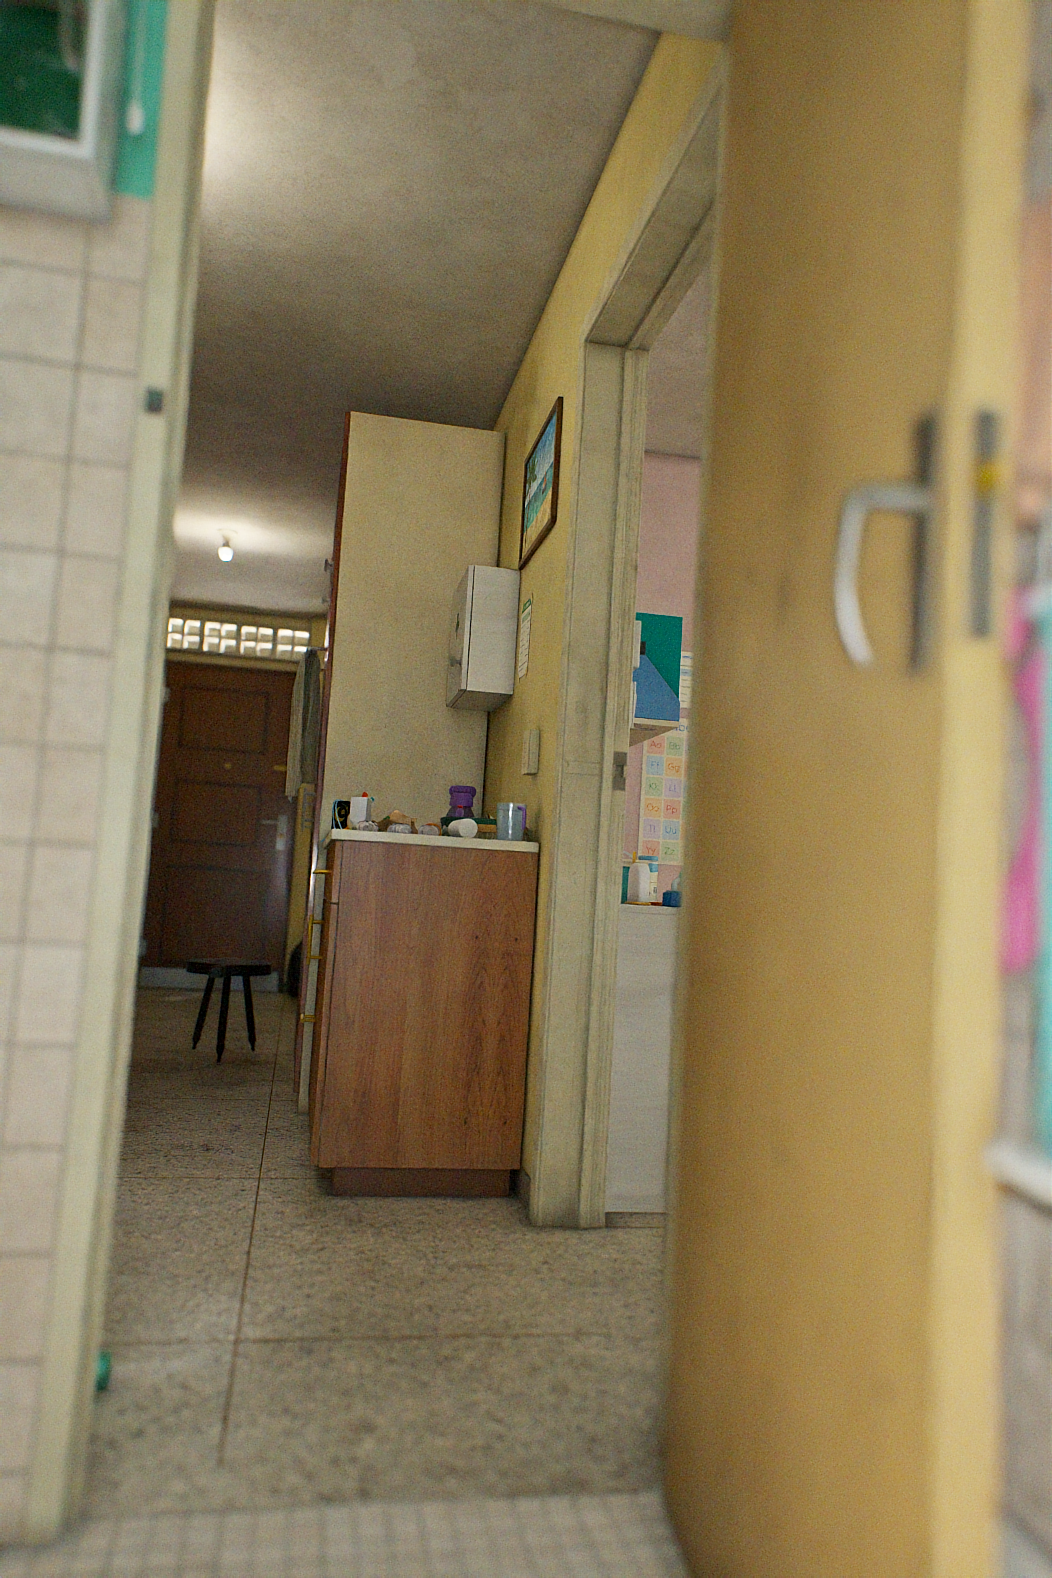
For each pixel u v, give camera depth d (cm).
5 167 129.3
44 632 133.7
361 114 257.6
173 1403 160.4
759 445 127.1
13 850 131.2
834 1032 91.9
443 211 291.6
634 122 244.7
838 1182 89.1
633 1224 259.3
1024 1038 91.8
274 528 562.1
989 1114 72.9
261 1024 568.8
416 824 373.6
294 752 386.6
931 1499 71.0
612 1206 268.5
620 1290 215.7
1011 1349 90.9
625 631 267.8
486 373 380.0
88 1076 130.9
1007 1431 90.8
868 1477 80.4
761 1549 102.4
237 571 645.9
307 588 673.8
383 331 355.8
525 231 298.0
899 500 79.9
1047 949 67.9
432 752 376.6
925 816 77.5
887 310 91.3
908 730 81.2
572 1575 126.2
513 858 280.6
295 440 448.0
